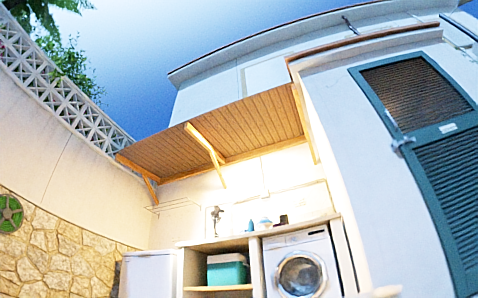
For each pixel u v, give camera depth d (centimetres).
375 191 113.1
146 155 298.6
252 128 276.4
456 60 132.5
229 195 298.0
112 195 267.5
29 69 166.7
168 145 284.8
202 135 275.8
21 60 154.1
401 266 85.0
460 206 83.9
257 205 273.0
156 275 199.2
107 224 243.6
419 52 152.3
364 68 167.3
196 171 342.4
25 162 153.1
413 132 118.3
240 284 181.5
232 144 303.3
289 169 284.4
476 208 76.6
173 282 192.7
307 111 246.7
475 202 78.7
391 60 160.3
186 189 335.4
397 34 166.7
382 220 102.6
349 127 144.3
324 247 162.0
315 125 201.1
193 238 280.2
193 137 277.7
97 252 211.5
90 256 199.0
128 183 304.6
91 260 198.1
